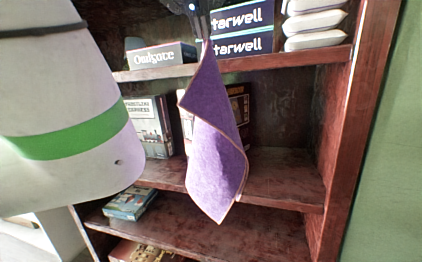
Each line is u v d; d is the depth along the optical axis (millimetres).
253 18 336
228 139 259
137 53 435
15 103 128
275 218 738
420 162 349
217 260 588
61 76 138
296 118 655
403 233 411
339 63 385
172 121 844
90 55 158
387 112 336
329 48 282
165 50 403
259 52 355
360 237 450
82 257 1063
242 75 661
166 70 389
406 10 281
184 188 507
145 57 430
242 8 336
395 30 301
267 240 644
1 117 132
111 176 215
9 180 183
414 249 416
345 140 316
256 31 344
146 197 865
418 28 283
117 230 744
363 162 388
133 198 866
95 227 783
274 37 584
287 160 603
